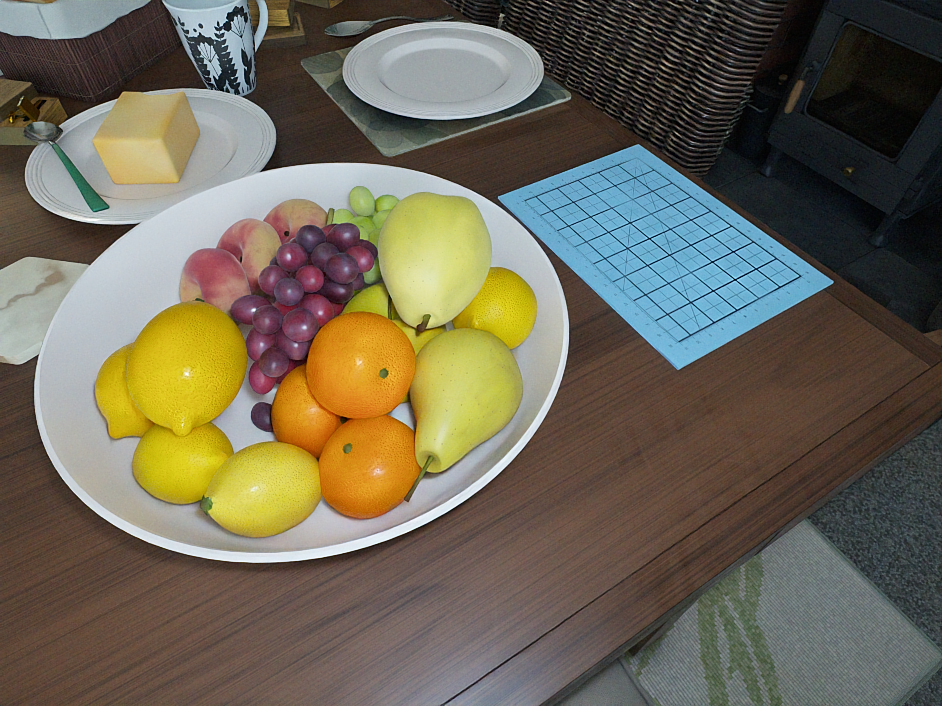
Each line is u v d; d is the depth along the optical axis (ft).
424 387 1.069
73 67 2.104
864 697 3.199
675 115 2.400
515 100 2.093
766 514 1.214
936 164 4.773
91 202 1.724
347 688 1.009
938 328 4.733
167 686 1.009
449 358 1.067
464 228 1.104
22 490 1.231
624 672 1.824
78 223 1.771
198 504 1.149
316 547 0.968
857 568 3.640
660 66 2.401
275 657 1.038
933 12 4.394
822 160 5.450
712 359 1.467
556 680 1.021
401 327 1.200
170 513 1.100
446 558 1.150
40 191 1.766
